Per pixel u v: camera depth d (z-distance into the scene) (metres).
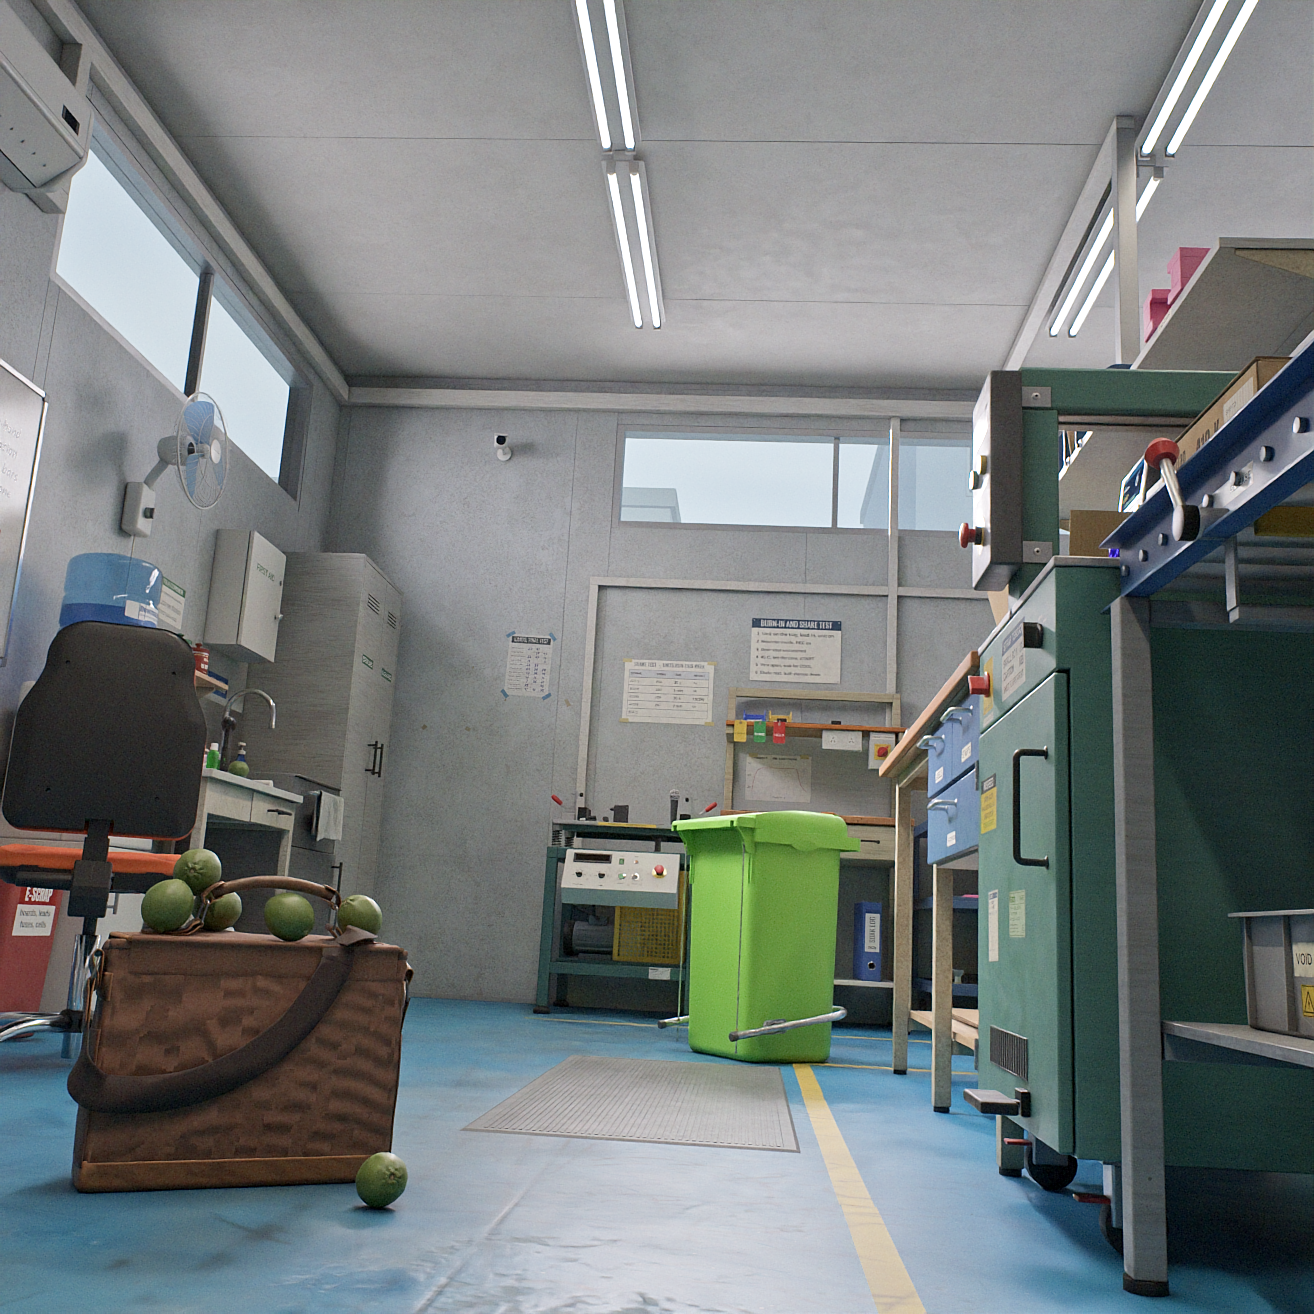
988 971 2.019
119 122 4.239
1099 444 3.318
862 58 4.005
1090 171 4.520
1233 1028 1.374
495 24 3.942
